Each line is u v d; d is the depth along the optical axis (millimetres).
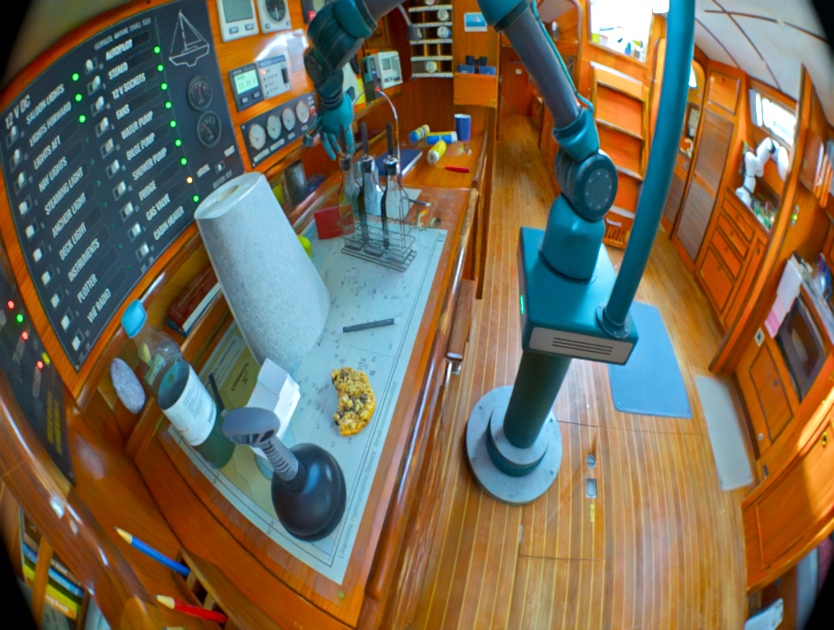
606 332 465
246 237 290
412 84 1199
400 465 294
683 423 1016
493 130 1204
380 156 1017
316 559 241
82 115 102
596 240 513
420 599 780
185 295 523
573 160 475
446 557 879
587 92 1940
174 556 168
